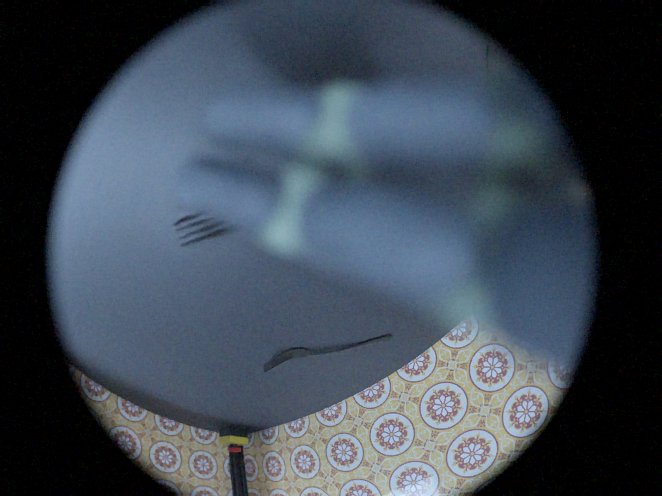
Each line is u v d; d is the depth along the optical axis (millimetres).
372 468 239
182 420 336
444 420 241
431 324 308
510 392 188
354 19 74
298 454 338
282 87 100
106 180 85
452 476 142
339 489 223
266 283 176
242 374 245
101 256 110
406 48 92
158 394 245
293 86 101
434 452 203
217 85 86
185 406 284
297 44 82
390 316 253
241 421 371
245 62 82
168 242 131
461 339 332
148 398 250
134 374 201
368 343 267
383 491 184
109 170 83
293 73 95
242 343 210
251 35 70
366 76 105
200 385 244
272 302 189
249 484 296
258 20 63
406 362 370
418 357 372
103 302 130
